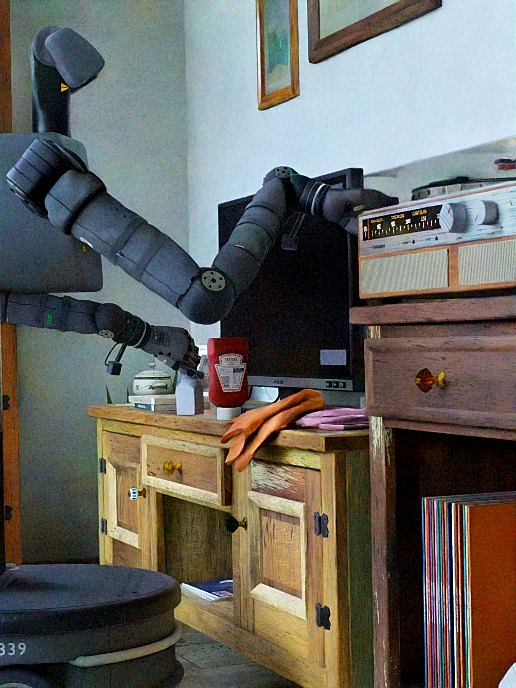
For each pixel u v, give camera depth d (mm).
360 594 2416
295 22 3553
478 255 1956
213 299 2329
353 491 2412
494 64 2708
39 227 2477
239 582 2818
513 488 2421
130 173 4289
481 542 2105
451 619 2157
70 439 4216
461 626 2133
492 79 2716
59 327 2970
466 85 2806
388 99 3115
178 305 2368
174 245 2356
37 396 4180
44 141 2364
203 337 4251
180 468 3067
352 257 2750
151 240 2343
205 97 4194
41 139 2376
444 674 2181
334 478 2400
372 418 2326
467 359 2002
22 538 4161
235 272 2376
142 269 2341
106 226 2341
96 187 2353
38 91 2597
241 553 2804
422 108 2974
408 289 2147
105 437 3691
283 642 2616
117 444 3593
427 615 2226
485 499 2186
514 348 1881
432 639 2212
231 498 2850
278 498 2615
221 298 2336
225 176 4053
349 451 2401
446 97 2880
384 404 2241
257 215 2466
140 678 2471
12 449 3855
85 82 2621
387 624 2295
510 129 2661
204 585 3245
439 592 2185
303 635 2531
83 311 2962
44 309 2956
